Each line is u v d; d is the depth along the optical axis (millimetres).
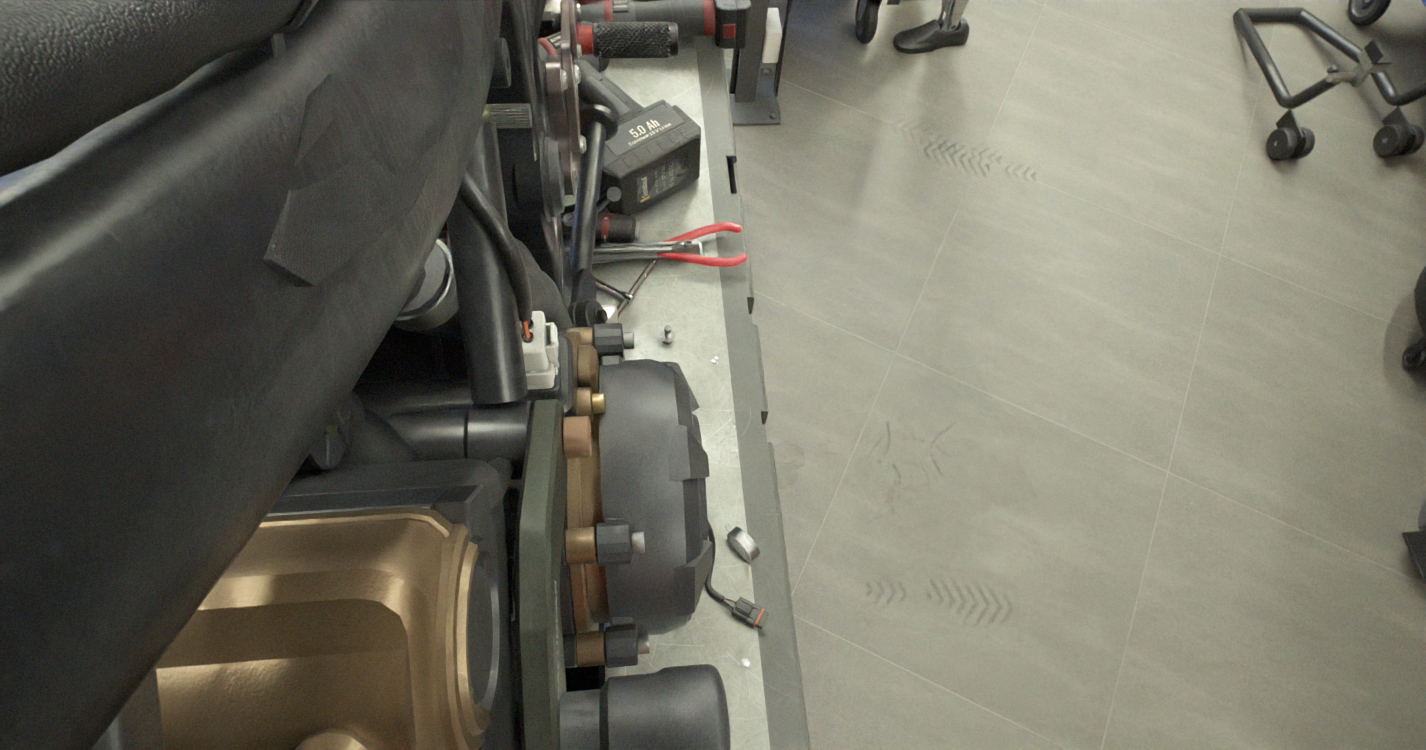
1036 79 2130
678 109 1005
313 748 151
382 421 294
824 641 1497
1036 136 2047
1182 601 1571
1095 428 1715
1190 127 2093
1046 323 1816
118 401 98
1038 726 1458
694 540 405
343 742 152
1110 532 1620
